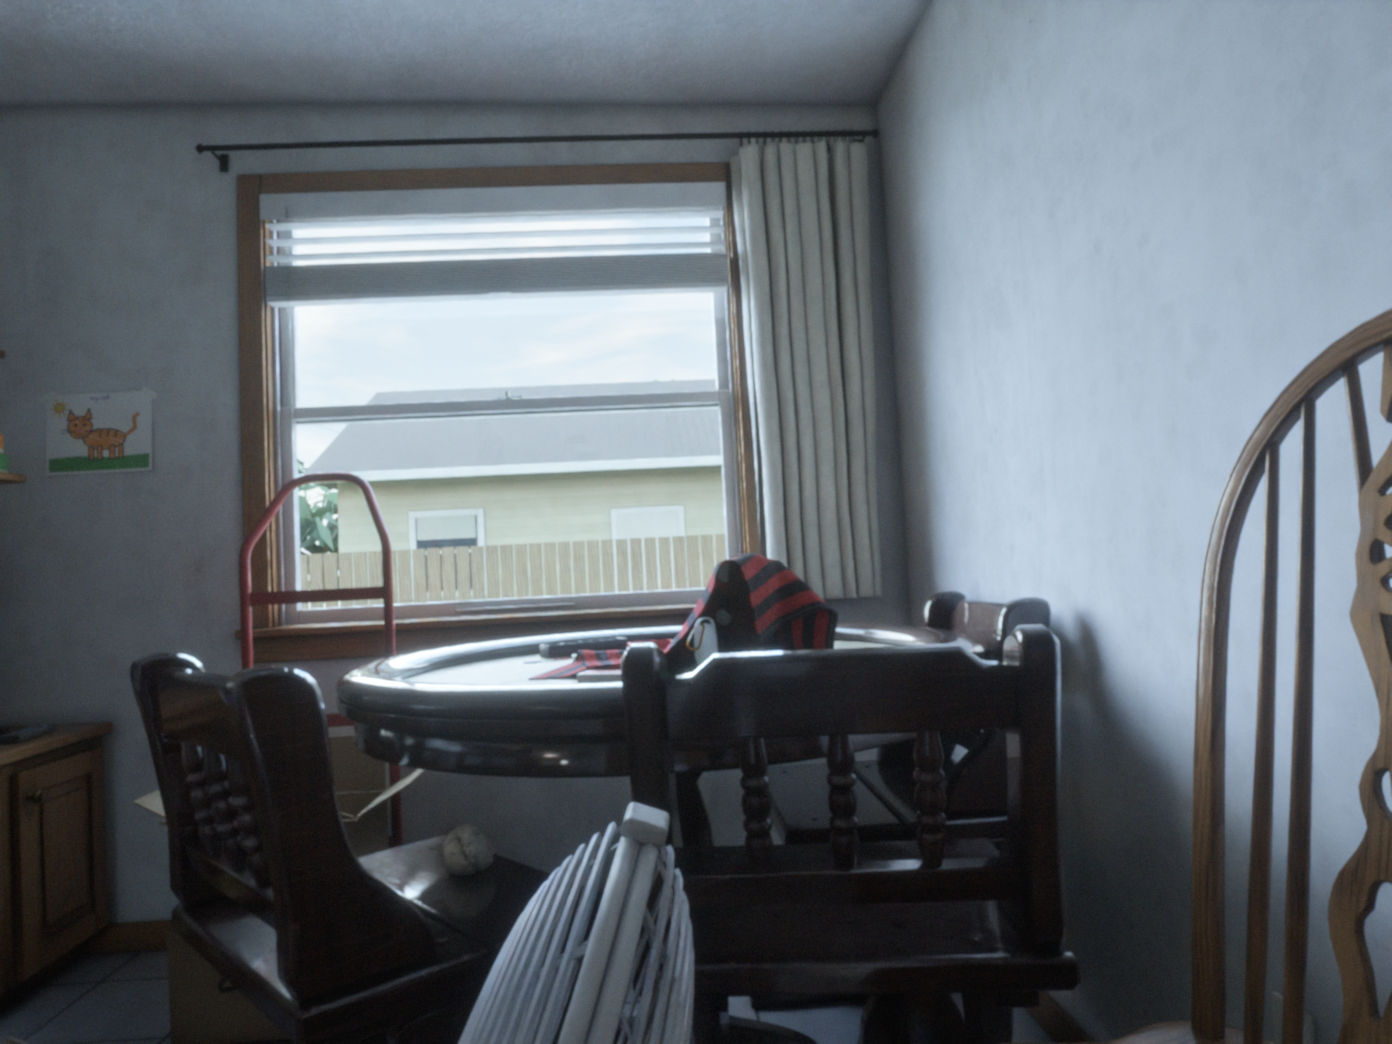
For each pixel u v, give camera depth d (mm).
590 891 360
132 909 2350
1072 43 1466
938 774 1007
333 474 2313
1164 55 1220
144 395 2428
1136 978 1406
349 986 1004
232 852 1128
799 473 2433
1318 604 991
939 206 2131
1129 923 1422
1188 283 1196
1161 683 1306
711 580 1555
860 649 1006
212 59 2269
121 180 2457
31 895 2005
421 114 2524
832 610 1549
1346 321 931
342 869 1001
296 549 2482
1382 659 750
